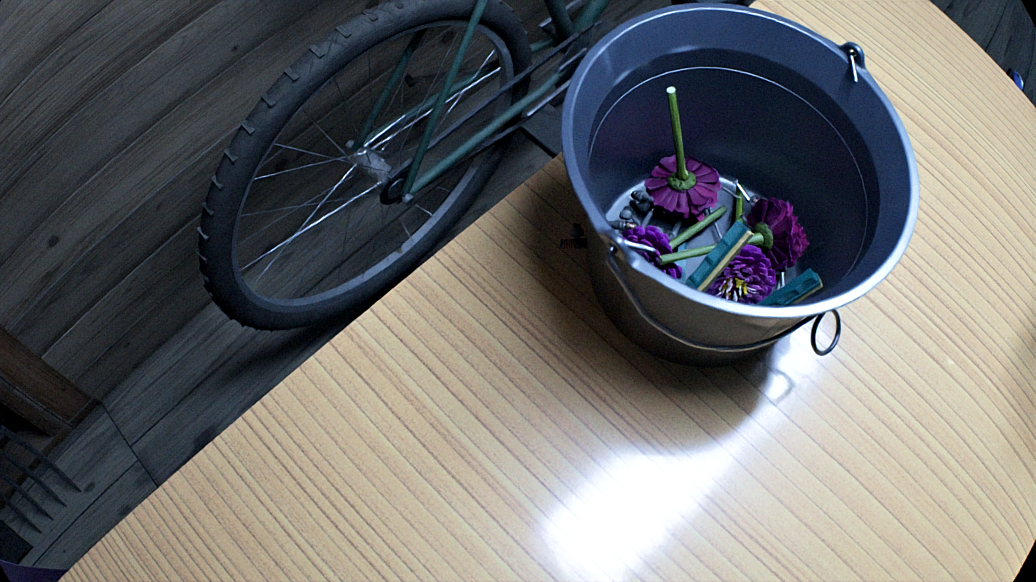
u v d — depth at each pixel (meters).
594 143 0.711
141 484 1.490
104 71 1.024
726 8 0.690
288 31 1.284
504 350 0.791
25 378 1.295
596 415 0.763
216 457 0.740
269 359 1.614
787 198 0.827
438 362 0.785
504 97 1.376
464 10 1.076
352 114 1.595
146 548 0.697
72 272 1.248
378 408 0.765
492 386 0.775
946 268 0.832
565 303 0.813
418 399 0.769
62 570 1.161
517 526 0.717
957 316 0.806
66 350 1.361
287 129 1.470
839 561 0.695
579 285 0.821
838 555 0.698
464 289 0.819
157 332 1.575
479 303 0.812
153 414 1.556
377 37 0.980
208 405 1.568
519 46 1.255
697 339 0.696
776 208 0.757
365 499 0.727
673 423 0.759
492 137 1.446
